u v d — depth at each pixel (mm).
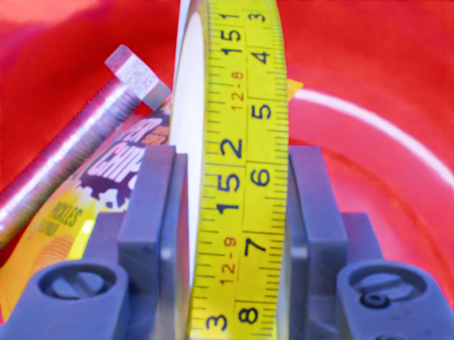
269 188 117
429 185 425
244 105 120
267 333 118
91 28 401
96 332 88
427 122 427
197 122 193
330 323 100
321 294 106
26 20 374
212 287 116
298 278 106
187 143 196
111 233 124
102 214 130
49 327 89
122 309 95
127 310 99
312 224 108
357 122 436
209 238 115
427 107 424
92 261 103
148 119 394
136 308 103
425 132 429
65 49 405
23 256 367
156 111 403
